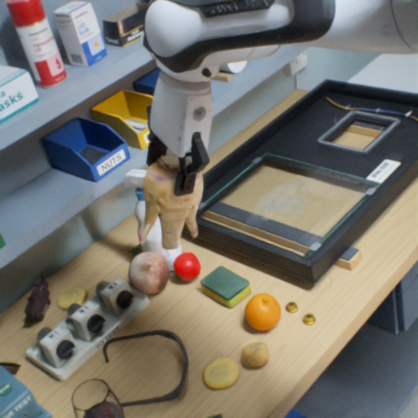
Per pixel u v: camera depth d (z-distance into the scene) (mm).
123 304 1391
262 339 1283
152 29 749
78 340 1387
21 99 1269
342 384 2012
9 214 1394
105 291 1401
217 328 1333
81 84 1322
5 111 1249
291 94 2105
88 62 1390
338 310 1302
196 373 1249
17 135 1246
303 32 633
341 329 1260
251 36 670
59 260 1631
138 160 1483
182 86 914
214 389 1205
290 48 1779
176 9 723
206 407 1180
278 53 1778
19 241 1308
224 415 1157
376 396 1951
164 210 1016
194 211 1040
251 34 668
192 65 751
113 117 1505
